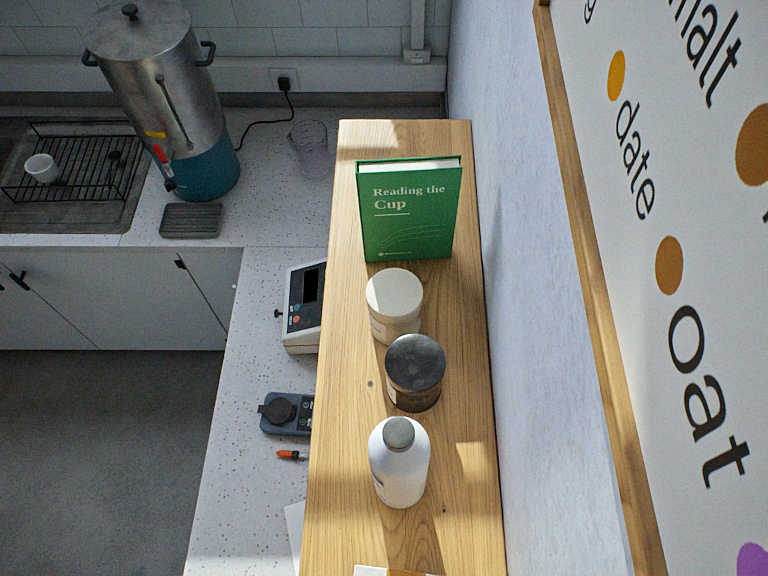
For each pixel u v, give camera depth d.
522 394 0.628
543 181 0.537
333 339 0.879
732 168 0.210
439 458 0.783
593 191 0.364
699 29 0.235
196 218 1.693
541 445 0.541
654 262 0.274
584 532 0.412
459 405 0.822
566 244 0.459
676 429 0.252
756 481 0.196
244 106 1.960
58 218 1.731
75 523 2.130
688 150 0.243
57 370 2.449
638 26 0.296
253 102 1.945
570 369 0.447
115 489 2.190
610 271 0.333
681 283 0.248
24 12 1.680
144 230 1.698
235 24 1.698
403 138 1.099
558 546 0.481
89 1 1.646
